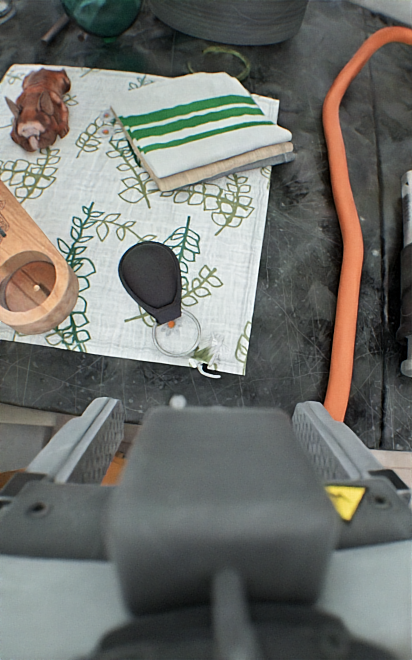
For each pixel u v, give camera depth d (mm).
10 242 176
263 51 287
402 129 302
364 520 55
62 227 206
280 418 53
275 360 221
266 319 225
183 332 210
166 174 211
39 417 811
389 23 359
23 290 186
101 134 227
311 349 228
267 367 219
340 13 338
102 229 212
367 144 284
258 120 246
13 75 222
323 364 228
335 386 211
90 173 217
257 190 244
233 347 212
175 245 221
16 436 834
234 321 218
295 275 237
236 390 211
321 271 242
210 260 224
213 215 231
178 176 218
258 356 219
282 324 227
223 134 232
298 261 240
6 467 811
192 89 239
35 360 188
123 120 221
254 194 242
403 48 348
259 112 253
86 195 214
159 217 222
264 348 221
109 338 199
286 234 242
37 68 228
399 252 263
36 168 208
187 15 252
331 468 96
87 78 235
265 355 220
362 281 248
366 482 67
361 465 87
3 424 832
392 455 1128
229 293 222
